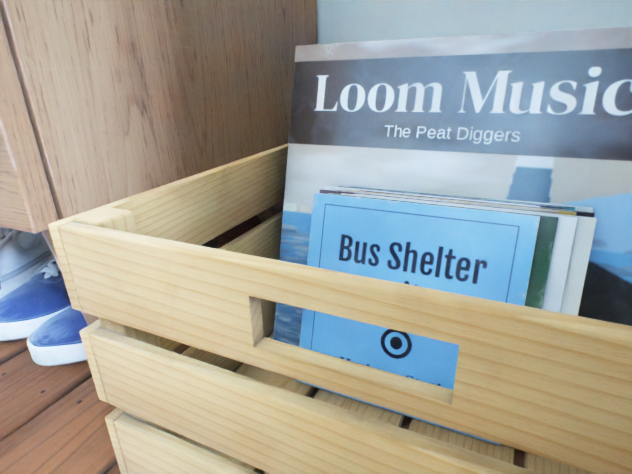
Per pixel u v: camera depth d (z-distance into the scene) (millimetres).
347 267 377
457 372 155
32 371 459
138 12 312
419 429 354
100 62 290
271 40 471
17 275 623
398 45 373
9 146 249
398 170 385
